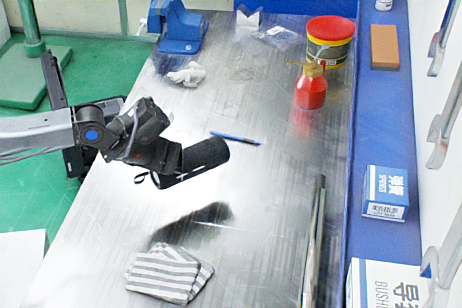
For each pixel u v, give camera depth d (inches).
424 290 29.08
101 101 115.44
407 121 42.16
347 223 35.76
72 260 50.96
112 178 58.17
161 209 54.38
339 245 49.24
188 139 61.42
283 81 67.34
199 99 66.42
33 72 130.51
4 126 42.94
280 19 77.73
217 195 54.98
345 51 66.99
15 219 100.37
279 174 56.21
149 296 47.38
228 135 60.64
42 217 100.07
